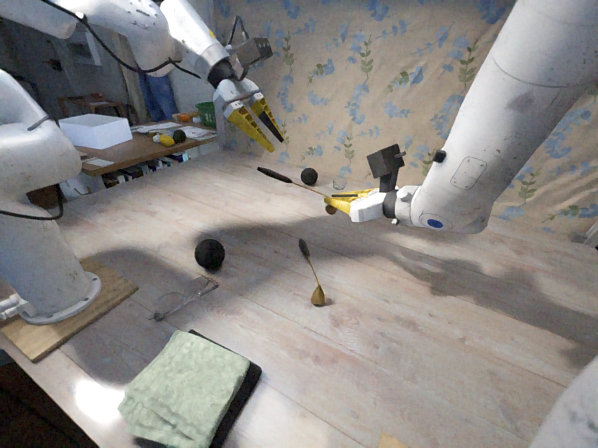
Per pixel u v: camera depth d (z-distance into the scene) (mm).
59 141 385
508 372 445
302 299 548
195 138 1509
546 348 488
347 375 423
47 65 2914
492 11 670
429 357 458
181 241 683
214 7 1004
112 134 1318
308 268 628
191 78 1967
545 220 838
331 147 1060
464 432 367
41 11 400
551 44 180
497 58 215
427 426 371
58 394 373
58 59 2718
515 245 770
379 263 661
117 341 445
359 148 1008
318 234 751
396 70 828
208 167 1114
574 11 162
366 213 483
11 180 347
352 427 364
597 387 56
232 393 358
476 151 252
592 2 155
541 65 191
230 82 512
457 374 436
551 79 195
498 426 376
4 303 440
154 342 448
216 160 1189
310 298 551
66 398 370
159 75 516
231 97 493
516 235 818
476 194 273
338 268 635
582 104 675
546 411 397
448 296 582
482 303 572
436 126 852
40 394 1120
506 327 522
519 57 198
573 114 692
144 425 331
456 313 544
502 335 506
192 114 1924
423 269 653
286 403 383
